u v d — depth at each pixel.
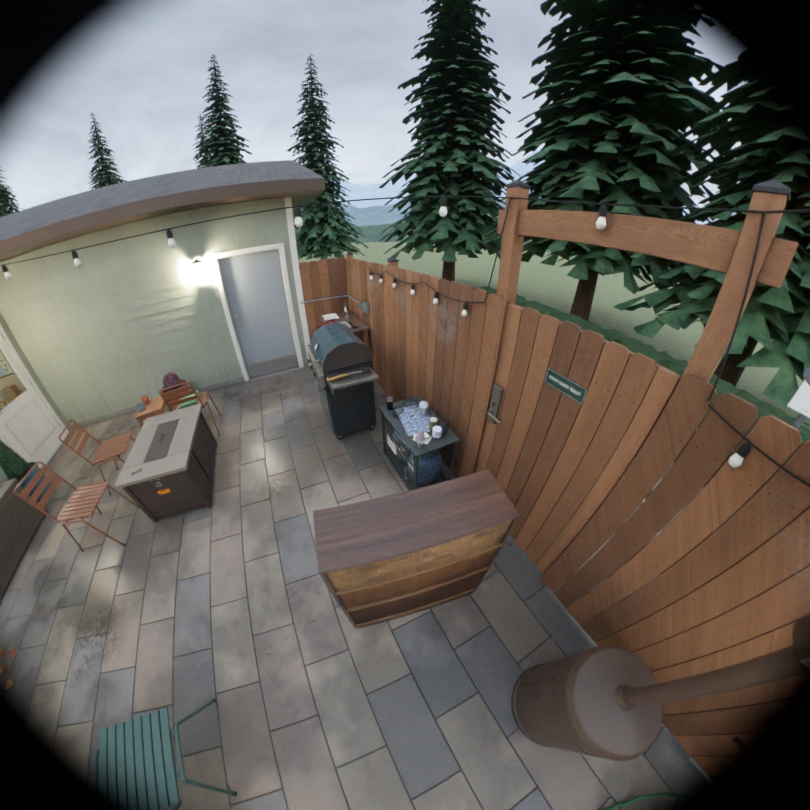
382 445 3.068
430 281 2.142
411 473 2.451
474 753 0.902
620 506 1.080
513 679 1.208
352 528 1.089
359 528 1.089
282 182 2.805
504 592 1.693
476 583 1.617
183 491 2.070
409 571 1.148
